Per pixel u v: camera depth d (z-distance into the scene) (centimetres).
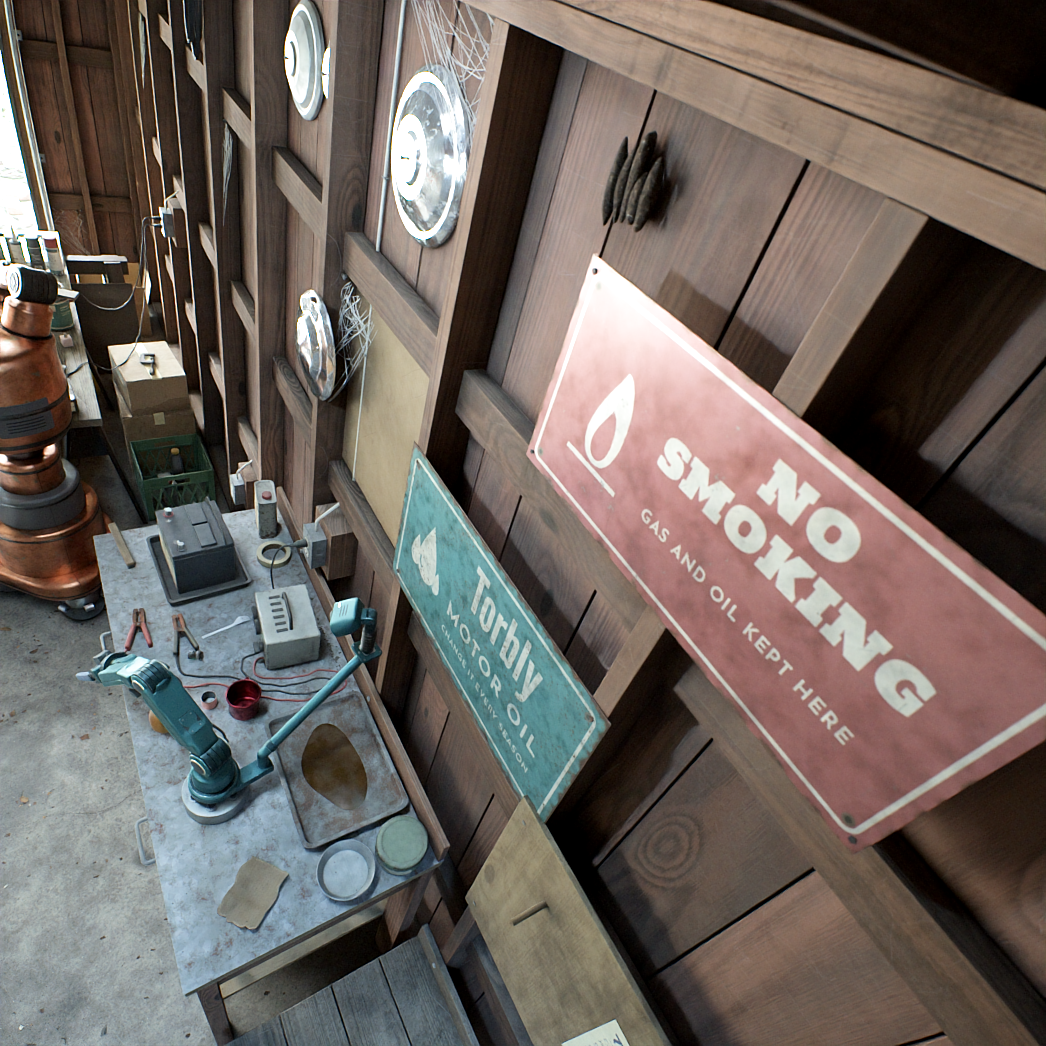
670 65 60.4
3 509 240.1
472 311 105.5
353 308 161.2
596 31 67.1
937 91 43.1
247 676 180.9
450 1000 171.6
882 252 48.0
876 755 56.0
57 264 340.5
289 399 215.6
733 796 84.3
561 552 106.8
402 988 176.1
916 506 58.4
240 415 302.8
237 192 238.4
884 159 46.6
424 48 112.3
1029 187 40.0
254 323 237.9
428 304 129.7
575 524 94.4
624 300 71.0
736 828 85.0
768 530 61.0
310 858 151.3
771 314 66.7
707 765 87.4
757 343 68.7
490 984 162.0
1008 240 41.4
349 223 146.1
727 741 77.0
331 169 136.3
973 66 36.6
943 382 54.4
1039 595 51.4
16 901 201.1
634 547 77.5
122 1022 186.7
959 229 43.7
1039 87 41.2
